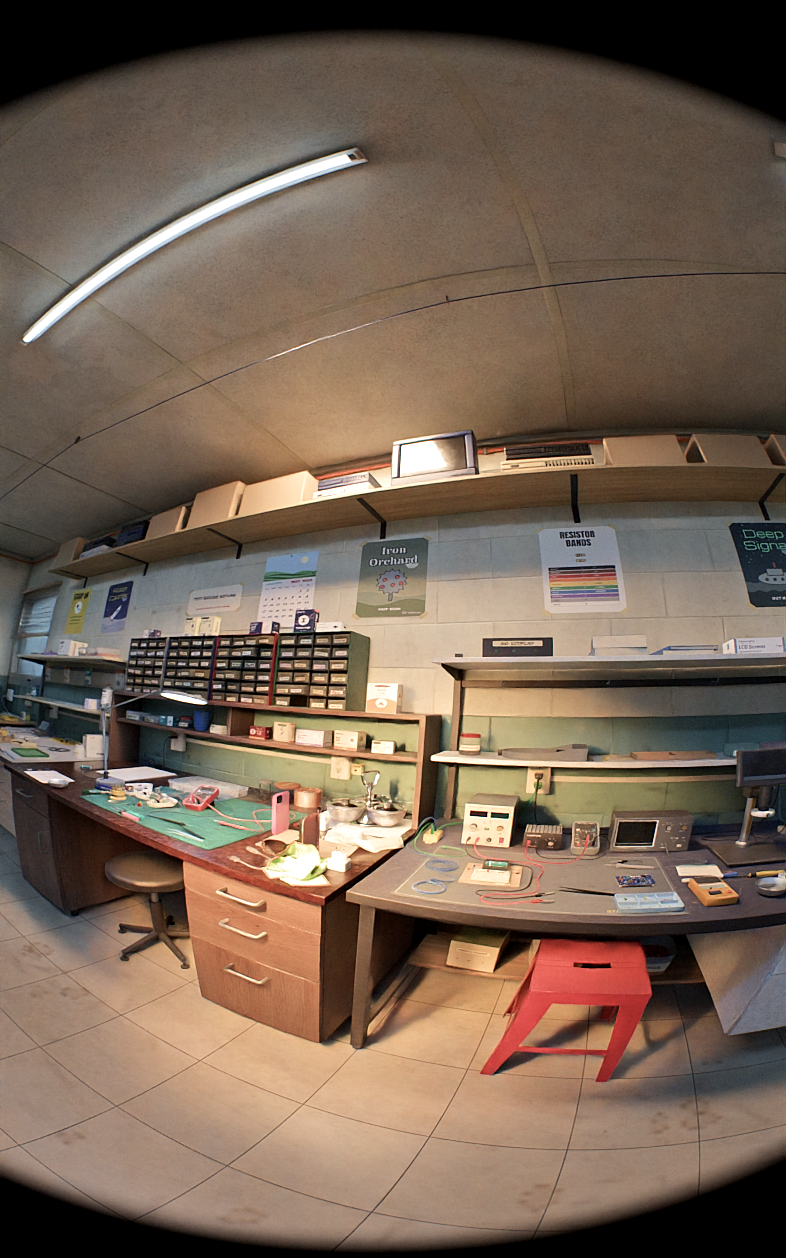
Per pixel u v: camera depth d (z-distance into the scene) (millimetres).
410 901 671
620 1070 360
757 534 1102
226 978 731
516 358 1060
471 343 1014
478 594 1489
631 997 461
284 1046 583
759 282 408
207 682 1761
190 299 783
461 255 632
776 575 1055
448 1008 805
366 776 1493
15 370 923
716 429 1183
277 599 1835
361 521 1717
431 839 1062
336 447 1726
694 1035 411
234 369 1163
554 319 838
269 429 1574
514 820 1088
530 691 1341
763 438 1112
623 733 1187
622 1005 458
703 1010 517
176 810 1170
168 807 1190
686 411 1141
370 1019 665
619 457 1137
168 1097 277
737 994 375
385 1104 350
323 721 1614
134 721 1829
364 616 1647
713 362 833
